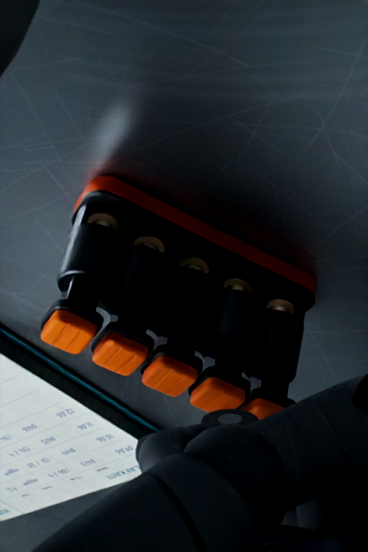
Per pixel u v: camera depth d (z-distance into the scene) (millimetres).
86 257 332
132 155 344
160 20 294
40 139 346
